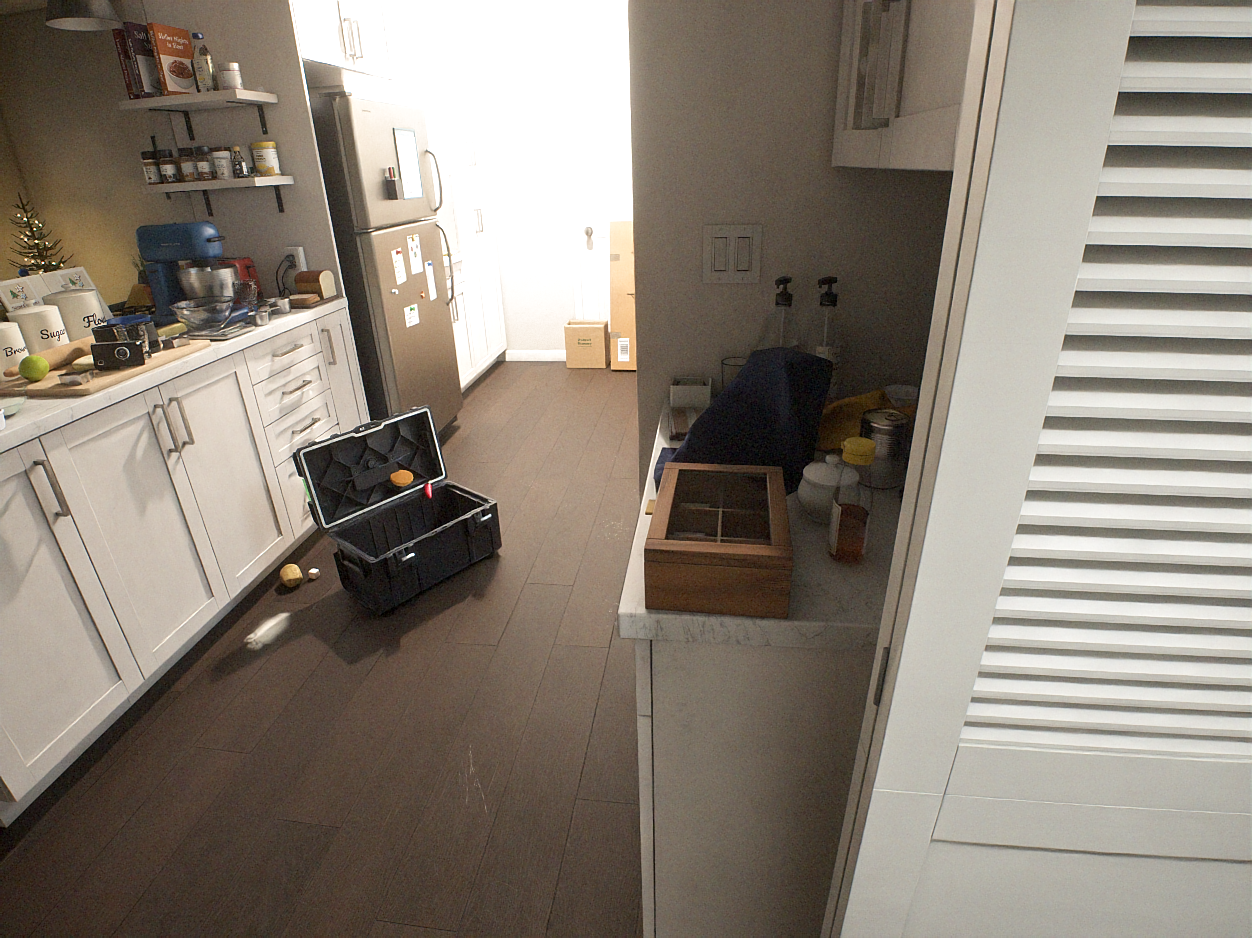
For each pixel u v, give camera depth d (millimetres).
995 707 509
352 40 2734
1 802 1491
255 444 2283
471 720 1813
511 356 5138
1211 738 495
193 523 1998
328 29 2605
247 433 2242
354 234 2754
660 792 907
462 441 3674
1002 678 499
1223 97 334
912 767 538
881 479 1021
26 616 1479
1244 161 339
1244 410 382
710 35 1159
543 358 5112
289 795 1596
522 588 2380
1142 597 455
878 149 857
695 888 992
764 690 805
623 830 1495
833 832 900
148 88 2343
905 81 754
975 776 533
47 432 1526
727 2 1134
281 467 2424
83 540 1623
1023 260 365
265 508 2348
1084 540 439
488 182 4574
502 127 4448
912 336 1340
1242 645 451
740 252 1308
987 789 537
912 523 480
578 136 4411
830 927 699
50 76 4647
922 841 574
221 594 2124
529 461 3398
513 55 4249
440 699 1889
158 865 1423
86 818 1531
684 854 959
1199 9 310
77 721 1605
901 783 548
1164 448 399
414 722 1810
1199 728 483
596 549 2606
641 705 843
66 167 4934
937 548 450
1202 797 508
